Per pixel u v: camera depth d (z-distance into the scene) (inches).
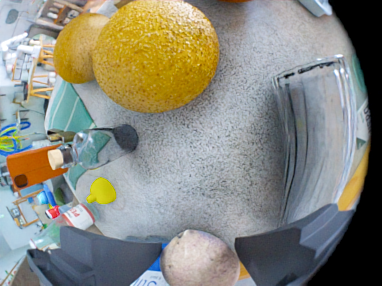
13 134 58.09
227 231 4.46
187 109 4.87
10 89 40.27
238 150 4.12
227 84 4.00
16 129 58.56
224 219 4.54
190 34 2.32
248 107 3.74
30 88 41.13
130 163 6.58
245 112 3.83
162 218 6.18
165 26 2.27
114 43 2.74
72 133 8.21
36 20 38.26
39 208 31.22
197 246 2.31
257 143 3.71
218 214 4.68
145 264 2.12
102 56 3.16
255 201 3.79
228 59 3.77
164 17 2.21
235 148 4.17
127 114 6.23
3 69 35.20
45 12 43.90
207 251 2.08
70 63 4.89
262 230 3.45
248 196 3.97
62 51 4.51
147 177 6.21
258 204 3.71
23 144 80.25
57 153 2.97
